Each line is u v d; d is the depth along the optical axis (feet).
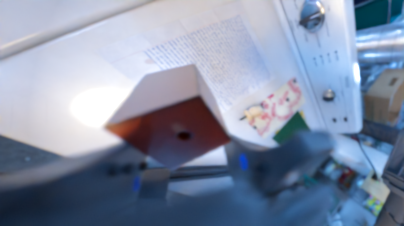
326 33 1.173
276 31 1.222
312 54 1.357
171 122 0.226
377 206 5.955
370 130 2.576
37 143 0.570
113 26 0.622
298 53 1.387
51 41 0.521
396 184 0.653
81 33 0.566
